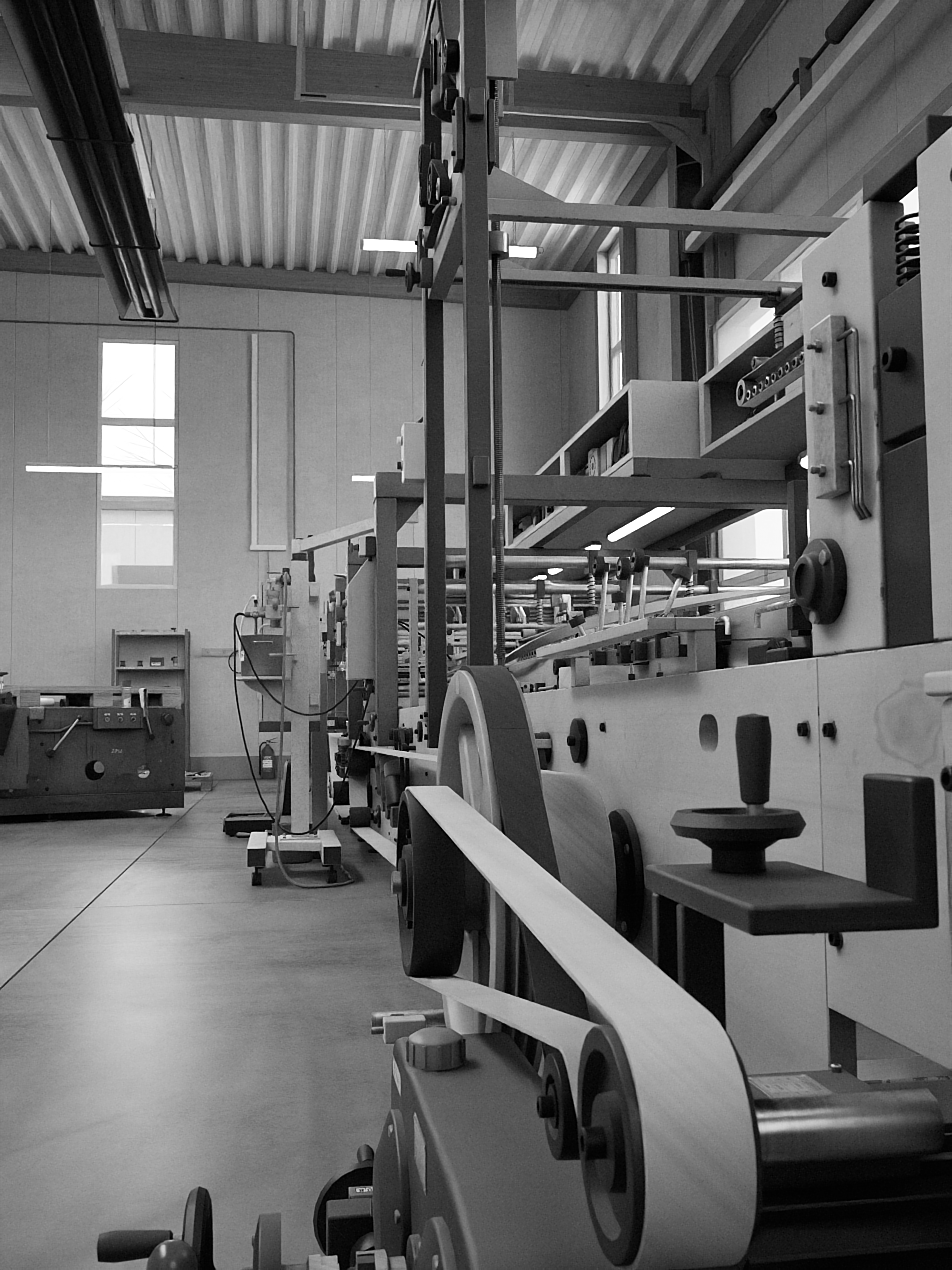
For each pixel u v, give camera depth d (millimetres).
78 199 9592
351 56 10851
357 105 10830
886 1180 789
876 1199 779
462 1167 814
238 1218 1746
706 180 10713
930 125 859
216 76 10655
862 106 8286
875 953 931
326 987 3265
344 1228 1306
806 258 1052
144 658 15638
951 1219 783
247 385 16068
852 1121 607
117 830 8217
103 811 10048
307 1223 1726
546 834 1290
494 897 1319
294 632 5739
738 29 10138
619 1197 601
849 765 973
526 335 16690
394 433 16323
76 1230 1711
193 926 4276
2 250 15566
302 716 5719
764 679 1144
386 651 4691
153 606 15698
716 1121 557
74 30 7252
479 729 1417
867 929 610
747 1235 559
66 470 13866
